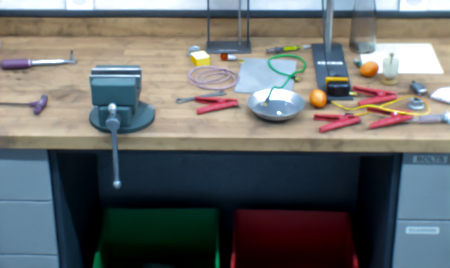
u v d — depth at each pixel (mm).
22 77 2647
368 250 2837
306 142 2321
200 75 2640
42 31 2902
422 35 2851
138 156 3111
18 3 2830
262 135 2329
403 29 2845
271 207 3176
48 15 2901
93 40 2871
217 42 2829
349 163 3086
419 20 2830
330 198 3149
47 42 2863
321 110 2442
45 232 2508
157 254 3066
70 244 2630
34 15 2903
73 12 2893
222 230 3227
